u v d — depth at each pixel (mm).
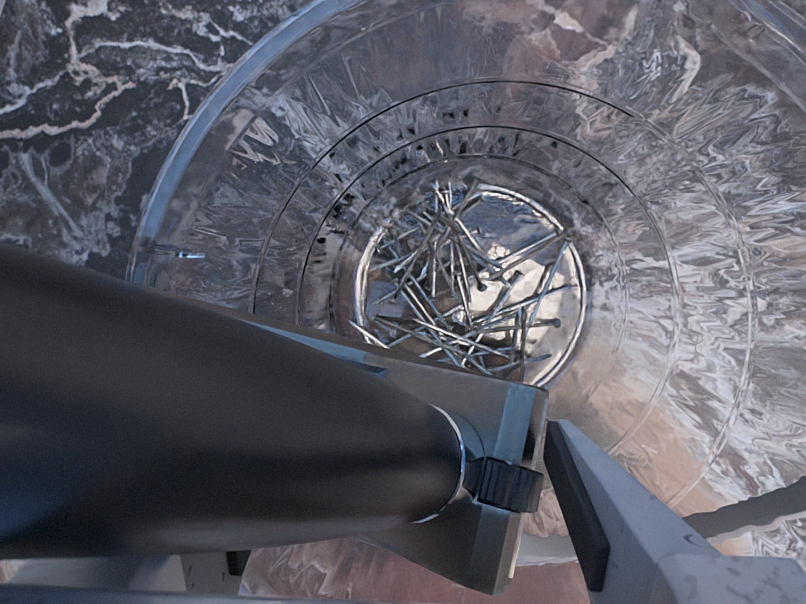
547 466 101
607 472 81
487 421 105
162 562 56
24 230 478
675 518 69
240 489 52
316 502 61
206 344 51
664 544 63
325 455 61
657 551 62
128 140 459
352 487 66
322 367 67
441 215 392
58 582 52
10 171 472
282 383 57
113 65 452
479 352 439
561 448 94
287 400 57
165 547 51
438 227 417
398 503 77
